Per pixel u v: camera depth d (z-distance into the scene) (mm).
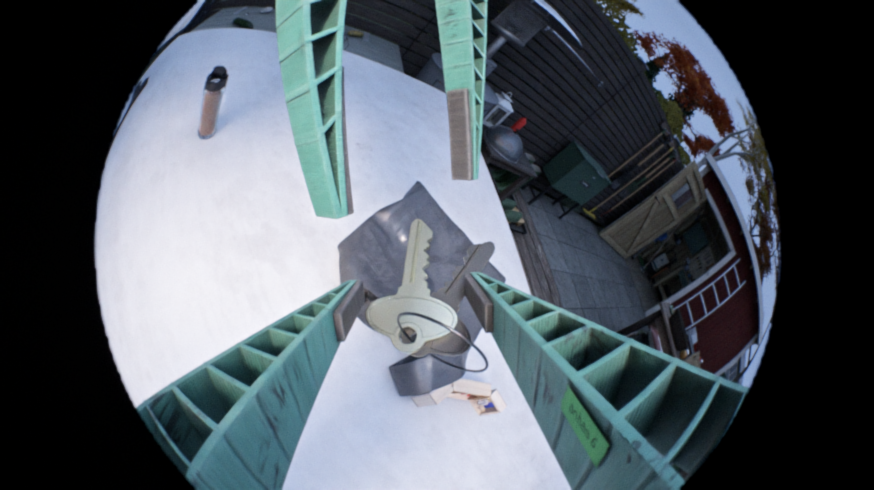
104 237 126
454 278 105
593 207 3442
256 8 850
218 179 347
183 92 335
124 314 148
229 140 386
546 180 2834
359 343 375
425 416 368
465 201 697
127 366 106
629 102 1961
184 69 344
